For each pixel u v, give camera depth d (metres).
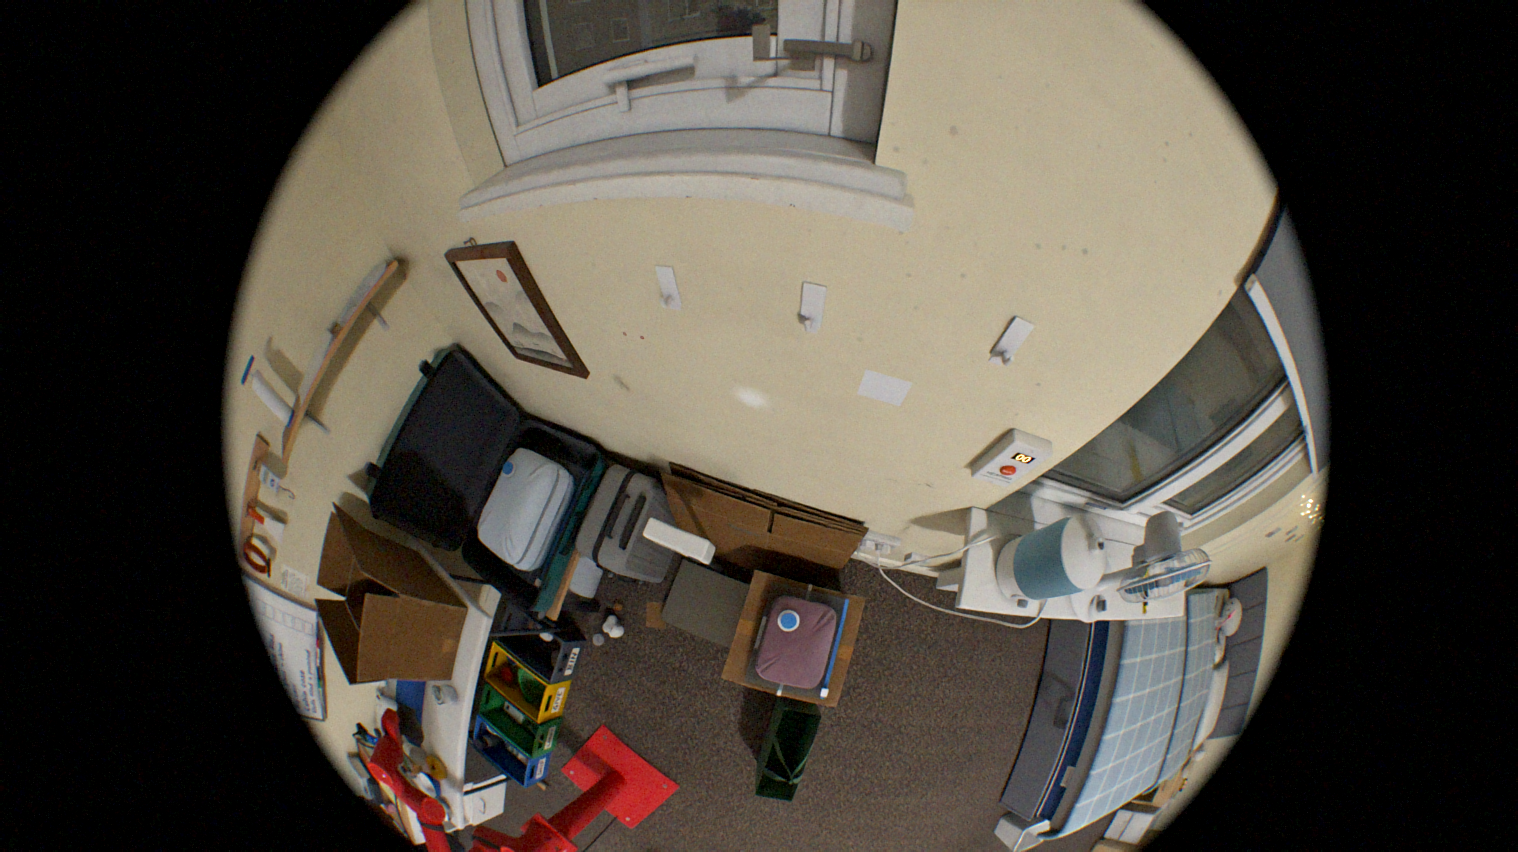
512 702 0.889
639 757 0.986
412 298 0.646
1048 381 0.350
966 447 0.535
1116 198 0.144
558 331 0.591
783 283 0.380
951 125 0.175
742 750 1.056
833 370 0.485
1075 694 0.806
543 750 0.844
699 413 0.735
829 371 0.490
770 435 0.720
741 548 1.322
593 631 1.293
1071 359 0.307
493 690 0.948
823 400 0.556
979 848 0.566
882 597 1.415
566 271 0.452
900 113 0.183
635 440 1.047
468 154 0.258
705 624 1.306
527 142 0.304
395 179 0.254
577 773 0.876
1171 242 0.130
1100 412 0.345
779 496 1.058
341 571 0.348
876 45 0.168
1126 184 0.127
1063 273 0.234
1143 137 0.080
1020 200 0.201
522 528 0.925
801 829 0.816
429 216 0.361
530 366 0.827
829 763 1.020
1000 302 0.297
